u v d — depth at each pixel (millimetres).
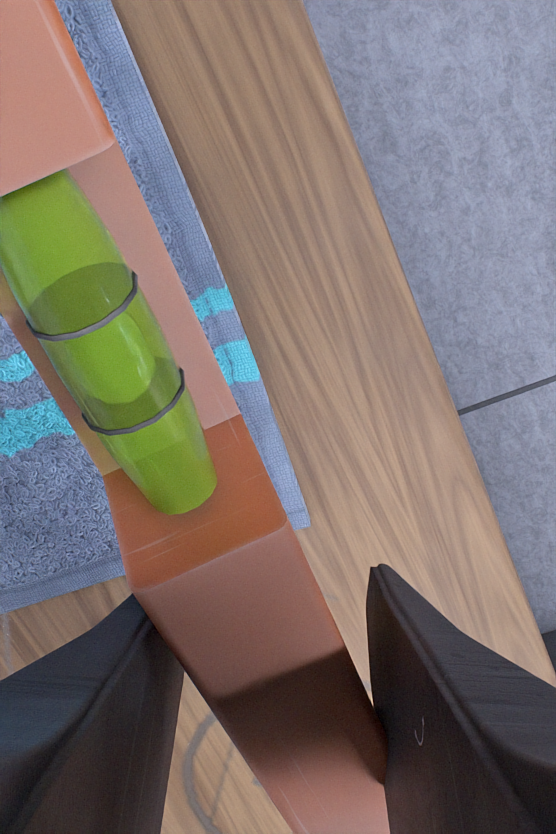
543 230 1162
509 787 72
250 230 228
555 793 62
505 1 1047
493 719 83
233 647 108
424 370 244
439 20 1056
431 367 245
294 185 223
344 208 226
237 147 219
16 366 240
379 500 262
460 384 1255
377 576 140
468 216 1155
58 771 74
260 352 242
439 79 1084
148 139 214
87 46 206
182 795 313
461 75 1082
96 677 94
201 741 303
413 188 1140
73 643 105
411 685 110
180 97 215
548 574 1391
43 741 74
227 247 230
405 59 1075
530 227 1160
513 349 1232
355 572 273
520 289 1196
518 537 1363
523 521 1350
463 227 1161
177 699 141
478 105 1097
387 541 268
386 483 259
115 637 108
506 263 1181
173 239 225
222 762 307
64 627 283
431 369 245
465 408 1270
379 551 269
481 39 1065
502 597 276
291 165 221
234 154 220
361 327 239
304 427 252
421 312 1211
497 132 1110
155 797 124
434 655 102
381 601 132
